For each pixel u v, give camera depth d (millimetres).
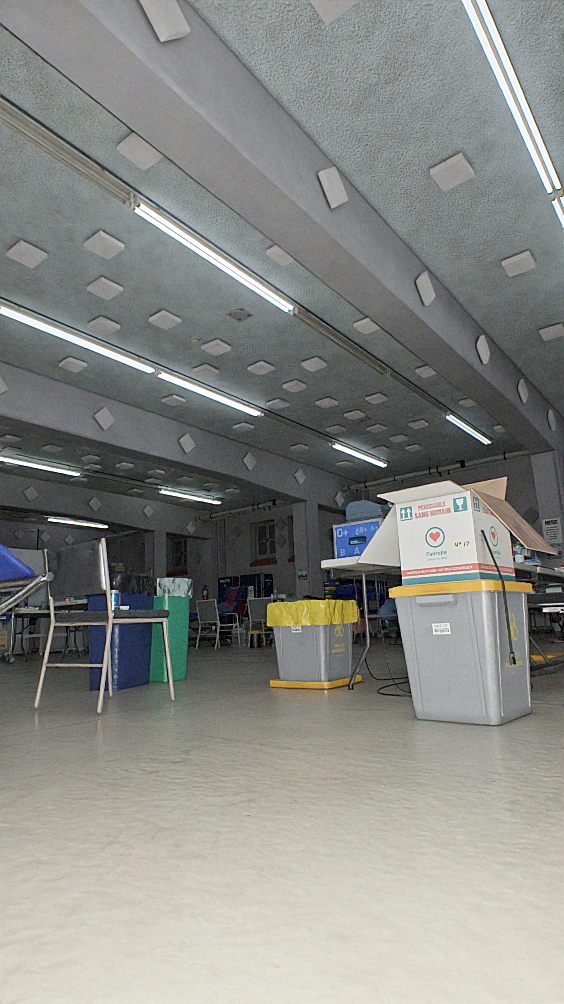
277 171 4074
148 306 6852
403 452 13200
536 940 676
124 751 1834
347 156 4763
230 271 6005
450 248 5997
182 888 848
